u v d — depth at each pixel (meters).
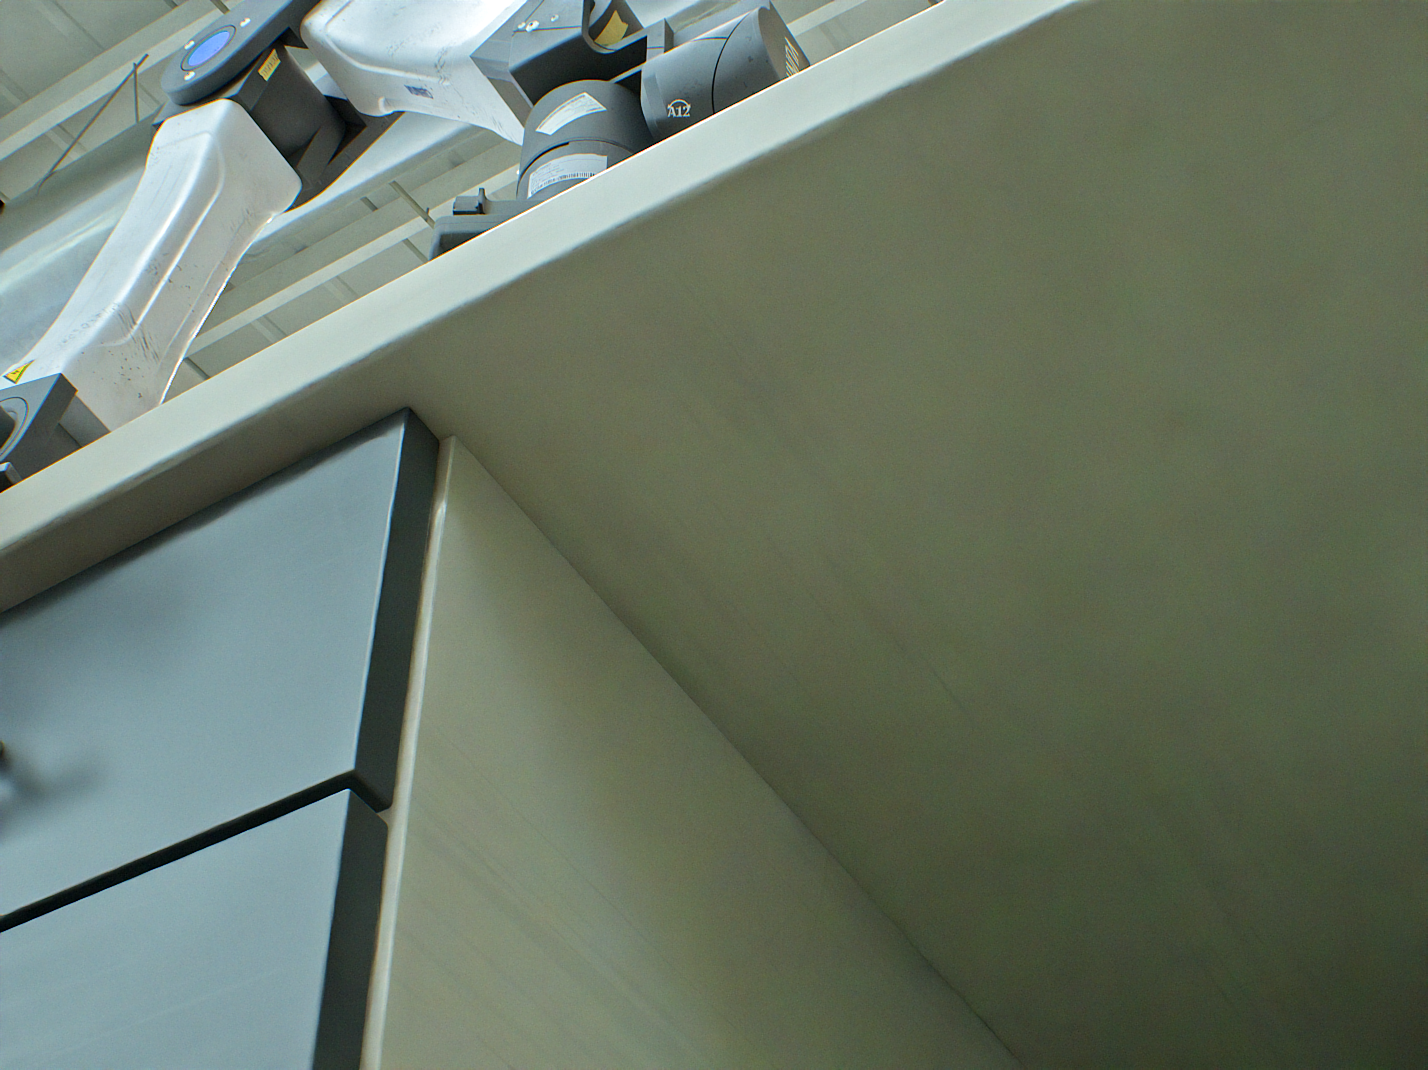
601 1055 0.636
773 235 0.661
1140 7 0.607
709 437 0.714
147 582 0.716
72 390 0.970
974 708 0.799
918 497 0.731
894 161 0.643
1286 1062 0.955
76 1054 0.570
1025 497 0.731
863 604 0.764
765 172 0.646
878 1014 0.831
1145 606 0.764
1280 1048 0.948
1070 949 0.896
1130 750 0.814
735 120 0.664
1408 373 0.694
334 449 0.706
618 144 0.874
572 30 0.912
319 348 0.712
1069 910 0.879
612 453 0.719
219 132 1.074
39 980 0.602
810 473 0.724
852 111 0.633
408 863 0.587
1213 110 0.629
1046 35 0.614
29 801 0.667
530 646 0.701
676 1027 0.684
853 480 0.726
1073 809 0.837
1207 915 0.882
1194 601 0.763
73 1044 0.574
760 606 0.765
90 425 0.991
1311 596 0.761
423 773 0.612
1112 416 0.707
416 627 0.652
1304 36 0.612
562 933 0.645
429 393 0.702
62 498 0.745
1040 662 0.783
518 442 0.716
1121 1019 0.930
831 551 0.747
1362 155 0.639
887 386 0.700
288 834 0.584
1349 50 0.615
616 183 0.677
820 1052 0.771
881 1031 0.827
